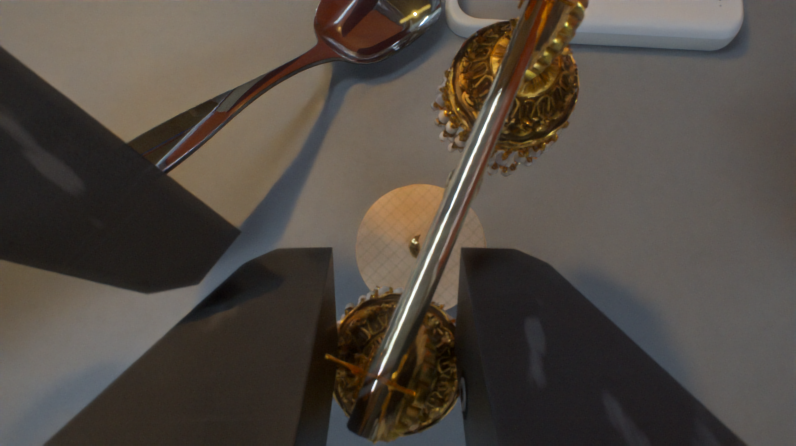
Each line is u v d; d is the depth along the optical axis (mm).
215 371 76
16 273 267
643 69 294
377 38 295
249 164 281
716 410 253
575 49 297
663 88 292
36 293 265
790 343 260
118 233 79
